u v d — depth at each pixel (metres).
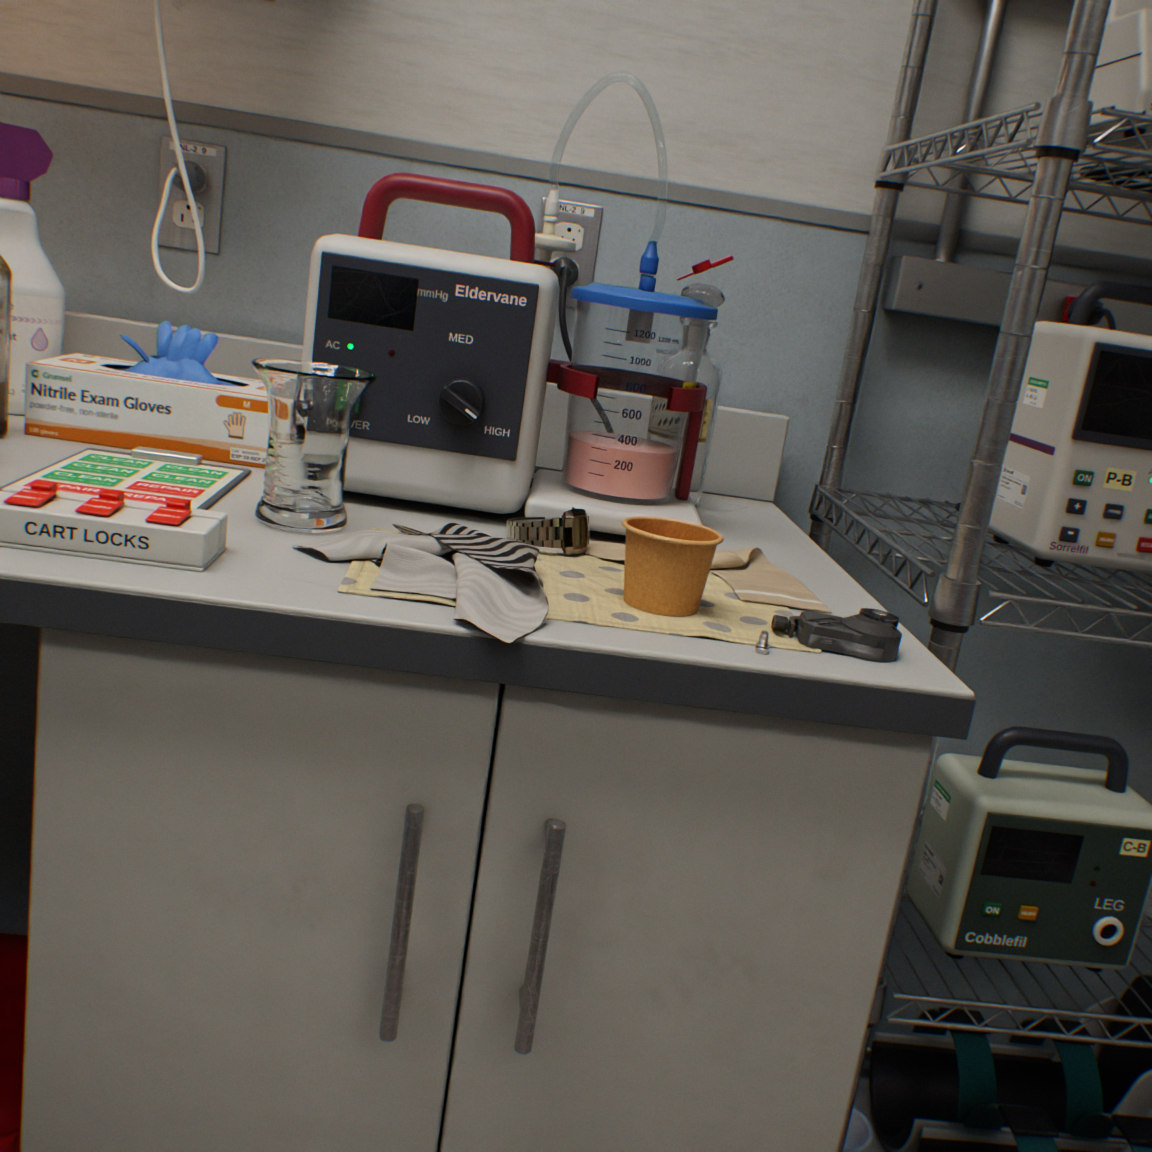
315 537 0.923
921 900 1.166
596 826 0.819
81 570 0.755
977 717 1.534
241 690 0.780
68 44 1.278
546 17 1.298
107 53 1.282
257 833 0.805
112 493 0.812
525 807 0.812
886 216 1.306
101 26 1.275
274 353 1.324
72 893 0.809
